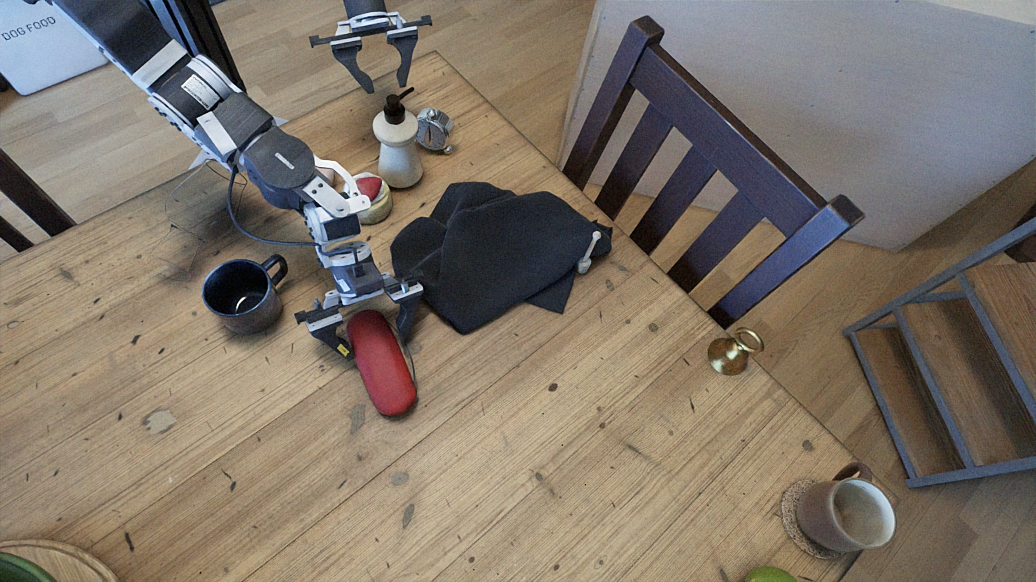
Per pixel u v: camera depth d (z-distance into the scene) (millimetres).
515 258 880
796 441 817
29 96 1872
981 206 2072
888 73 1352
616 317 877
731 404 832
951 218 2032
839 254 1911
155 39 632
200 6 809
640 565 723
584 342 853
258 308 742
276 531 699
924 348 1494
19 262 821
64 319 791
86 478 705
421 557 702
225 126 649
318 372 793
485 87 2091
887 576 1467
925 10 1206
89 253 838
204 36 836
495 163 987
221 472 723
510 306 852
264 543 692
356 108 1011
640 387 830
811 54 1349
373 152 972
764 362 1704
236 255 860
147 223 869
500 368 822
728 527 754
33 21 1722
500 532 724
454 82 1063
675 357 857
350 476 736
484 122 1026
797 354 1727
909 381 1653
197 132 644
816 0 1233
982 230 2021
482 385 808
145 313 806
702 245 914
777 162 755
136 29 609
